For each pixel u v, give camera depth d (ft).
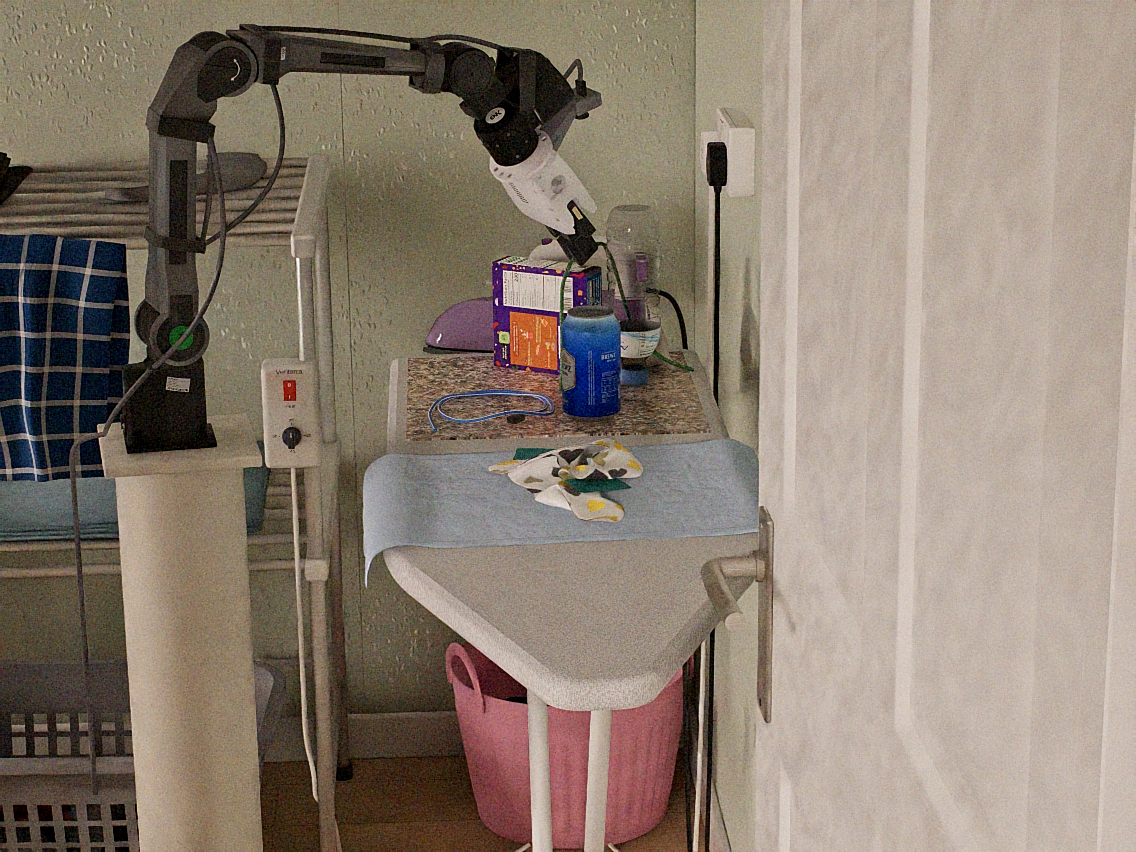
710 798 11.433
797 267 6.361
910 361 5.046
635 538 8.218
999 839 4.457
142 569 9.026
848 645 5.751
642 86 12.700
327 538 11.464
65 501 11.799
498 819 12.629
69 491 11.947
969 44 4.461
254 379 13.024
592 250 9.690
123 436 9.129
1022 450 4.206
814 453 6.128
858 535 5.658
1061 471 3.952
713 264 12.105
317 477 11.103
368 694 13.551
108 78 12.548
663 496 8.622
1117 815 3.818
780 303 6.497
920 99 4.891
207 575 9.026
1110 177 3.641
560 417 9.507
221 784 9.262
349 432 13.132
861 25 5.384
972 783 4.642
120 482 9.007
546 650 7.330
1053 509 4.006
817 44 5.893
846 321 5.669
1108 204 3.656
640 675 7.154
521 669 7.285
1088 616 3.834
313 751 13.571
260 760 12.236
